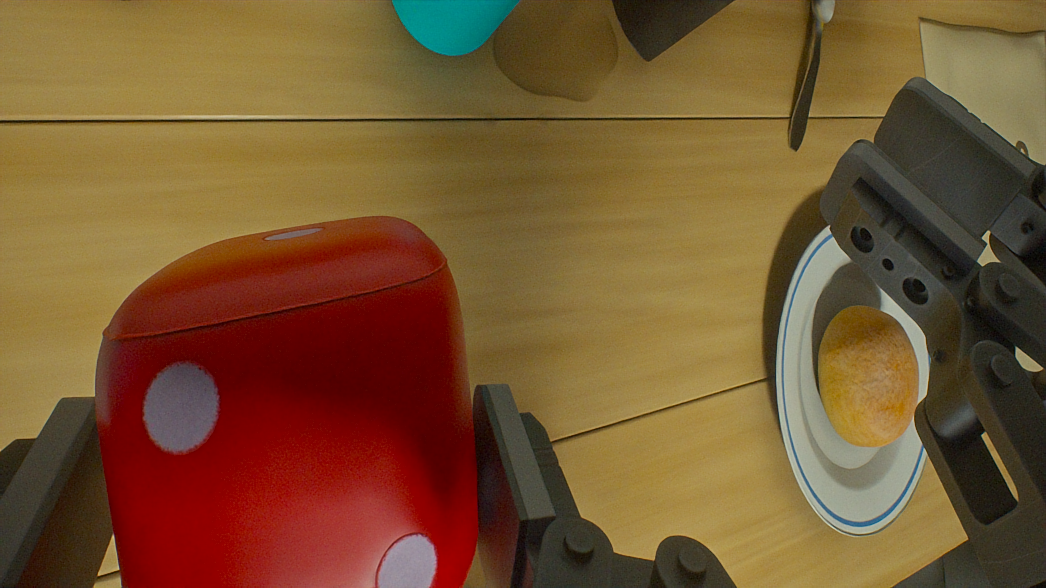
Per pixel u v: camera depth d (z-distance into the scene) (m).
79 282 0.270
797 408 0.459
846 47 0.543
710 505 0.430
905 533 0.530
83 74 0.277
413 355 0.101
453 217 0.356
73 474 0.089
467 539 0.111
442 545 0.105
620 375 0.402
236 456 0.091
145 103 0.287
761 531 0.451
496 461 0.114
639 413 0.407
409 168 0.345
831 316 0.499
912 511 0.537
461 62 0.366
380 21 0.344
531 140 0.384
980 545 0.132
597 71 0.412
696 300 0.438
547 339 0.379
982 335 0.138
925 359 0.537
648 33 0.407
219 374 0.090
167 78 0.292
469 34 0.325
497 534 0.111
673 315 0.427
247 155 0.306
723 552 0.432
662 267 0.426
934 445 0.141
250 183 0.306
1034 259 0.170
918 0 0.603
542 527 0.102
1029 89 0.691
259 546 0.093
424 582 0.104
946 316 0.146
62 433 0.094
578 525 0.098
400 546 0.101
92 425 0.096
